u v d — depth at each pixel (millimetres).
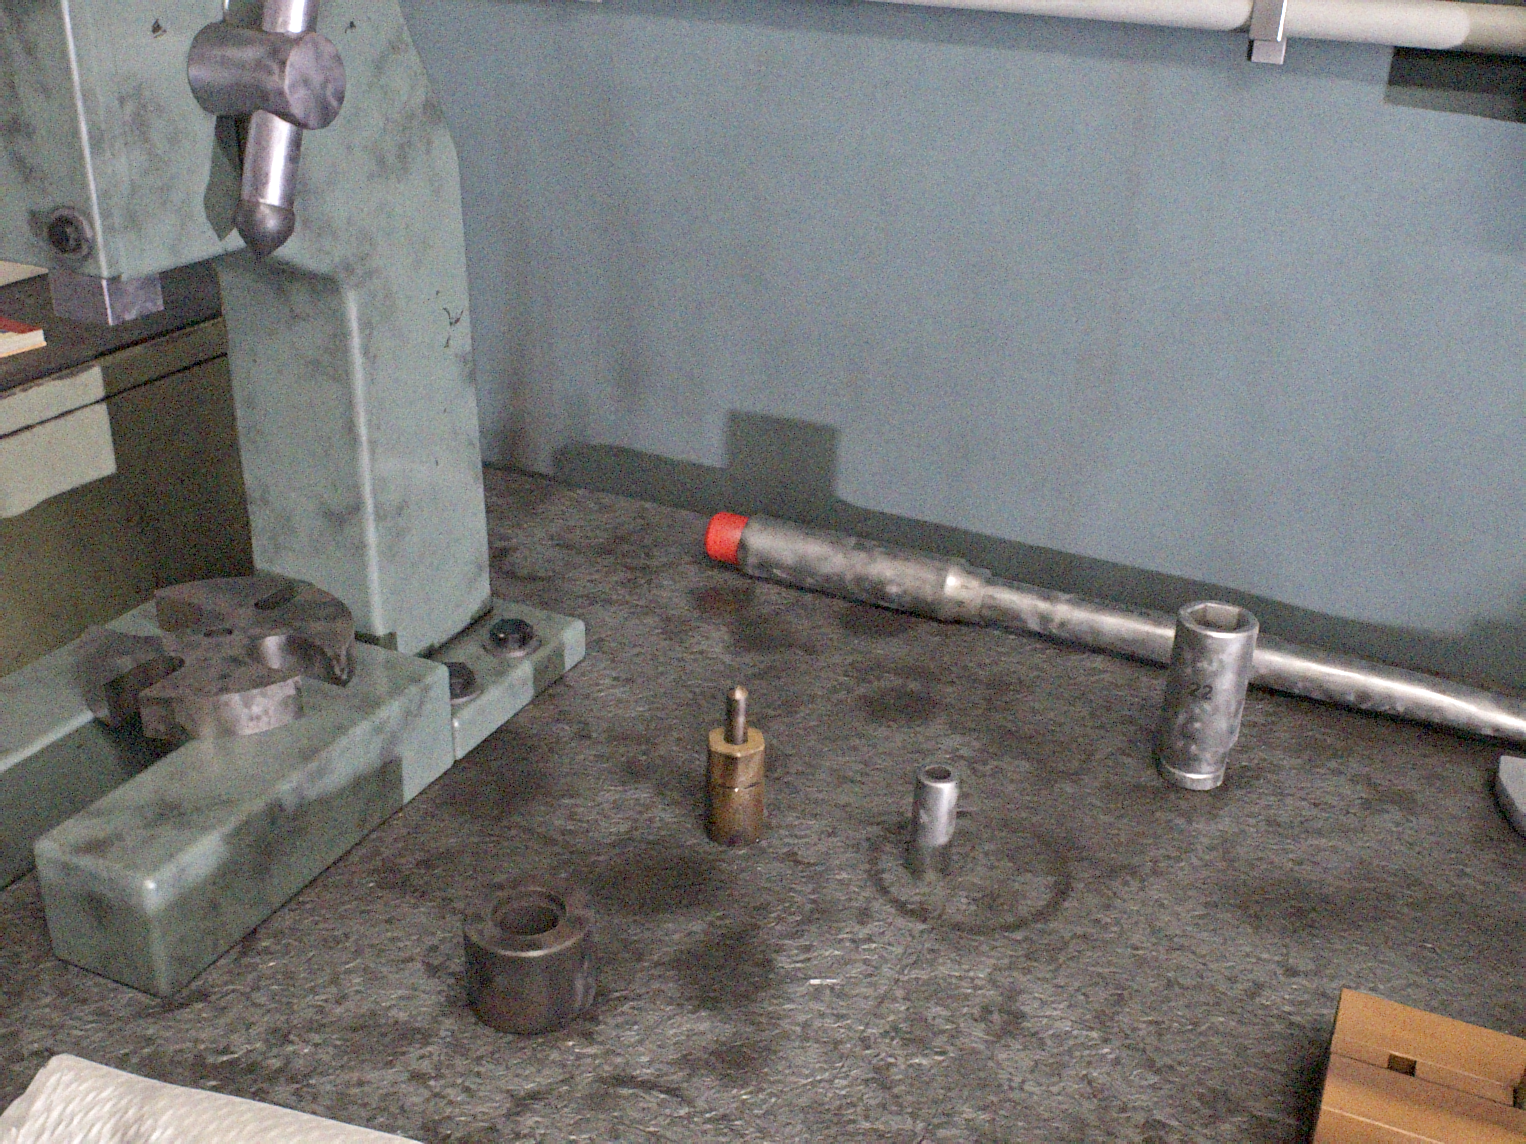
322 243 582
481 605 739
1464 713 715
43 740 584
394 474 654
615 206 887
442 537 697
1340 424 773
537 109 883
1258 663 747
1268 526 807
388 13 589
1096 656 785
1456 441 754
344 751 592
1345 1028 499
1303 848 641
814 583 826
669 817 642
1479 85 692
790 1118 495
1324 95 719
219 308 847
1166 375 798
